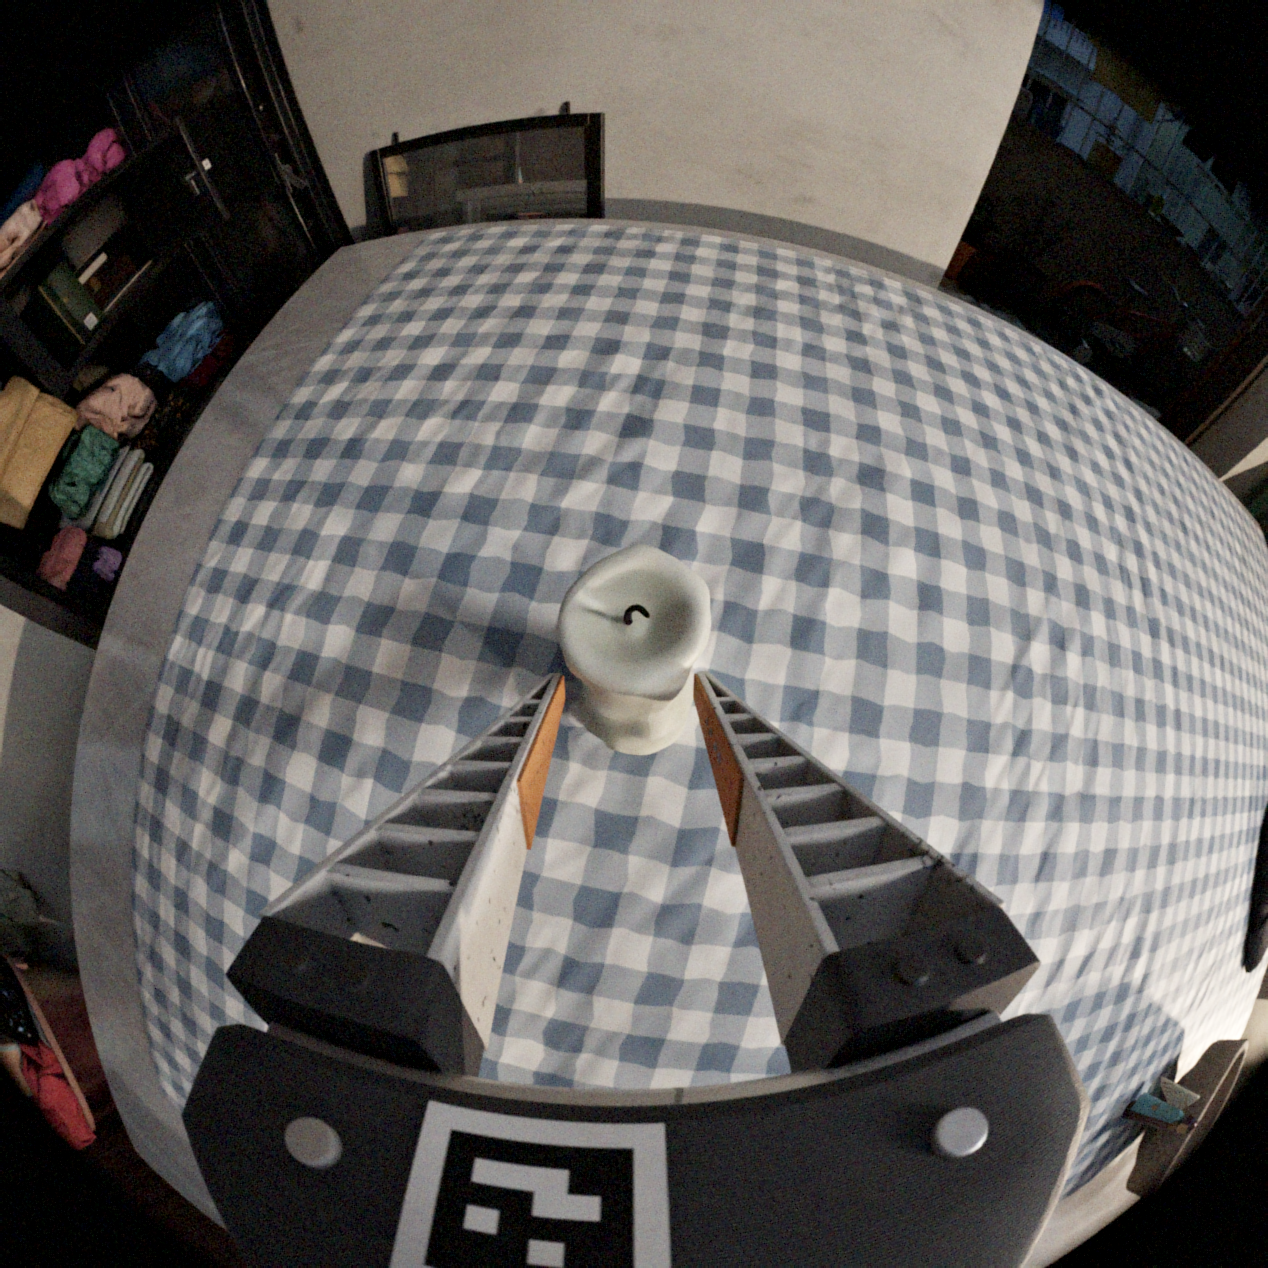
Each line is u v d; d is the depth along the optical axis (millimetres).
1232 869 164
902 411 305
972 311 363
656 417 300
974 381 322
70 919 422
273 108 211
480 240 393
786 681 247
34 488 270
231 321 586
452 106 354
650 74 314
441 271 374
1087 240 983
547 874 219
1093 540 275
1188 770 208
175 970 181
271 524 285
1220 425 442
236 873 212
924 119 272
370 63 238
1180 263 640
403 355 331
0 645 341
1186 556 274
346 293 379
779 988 60
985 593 260
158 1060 141
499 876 75
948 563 267
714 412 301
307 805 228
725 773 108
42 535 384
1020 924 196
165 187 209
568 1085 180
